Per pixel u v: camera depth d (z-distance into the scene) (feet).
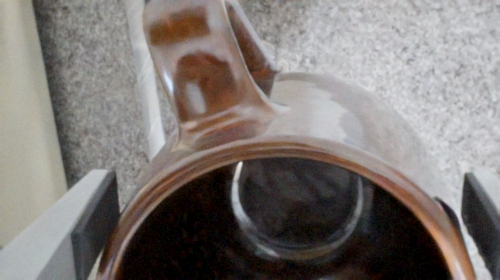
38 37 1.399
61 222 0.462
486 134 1.211
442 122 1.230
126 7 1.284
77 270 0.464
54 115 1.453
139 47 1.292
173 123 1.378
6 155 1.358
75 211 0.478
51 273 0.419
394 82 1.247
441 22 1.213
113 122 1.415
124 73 1.397
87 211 0.484
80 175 1.450
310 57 1.285
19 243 0.434
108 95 1.412
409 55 1.234
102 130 1.424
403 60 1.238
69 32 1.422
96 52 1.409
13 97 1.340
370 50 1.253
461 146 1.226
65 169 1.459
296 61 1.294
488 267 0.462
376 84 1.256
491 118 1.206
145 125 1.321
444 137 1.232
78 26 1.415
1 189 1.370
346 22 1.260
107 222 0.524
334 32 1.268
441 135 1.233
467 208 0.527
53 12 1.428
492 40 1.192
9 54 1.335
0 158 1.363
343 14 1.260
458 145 1.227
